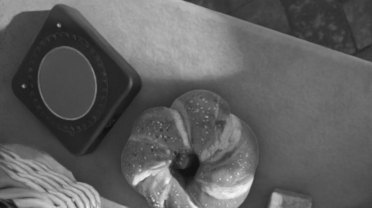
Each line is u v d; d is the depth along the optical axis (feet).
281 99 0.863
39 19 1.002
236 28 0.849
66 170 1.119
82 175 1.106
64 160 1.111
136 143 0.897
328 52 0.808
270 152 0.906
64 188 0.975
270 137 0.896
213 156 0.851
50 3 0.978
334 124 0.842
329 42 3.353
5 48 1.063
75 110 0.977
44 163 1.138
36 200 0.739
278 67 0.844
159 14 0.895
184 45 0.898
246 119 0.902
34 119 1.102
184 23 0.883
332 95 0.826
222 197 0.872
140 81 0.949
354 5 3.210
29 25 1.017
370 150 0.833
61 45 0.935
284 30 3.443
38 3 0.989
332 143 0.855
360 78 0.798
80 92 0.957
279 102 0.866
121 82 0.913
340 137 0.846
